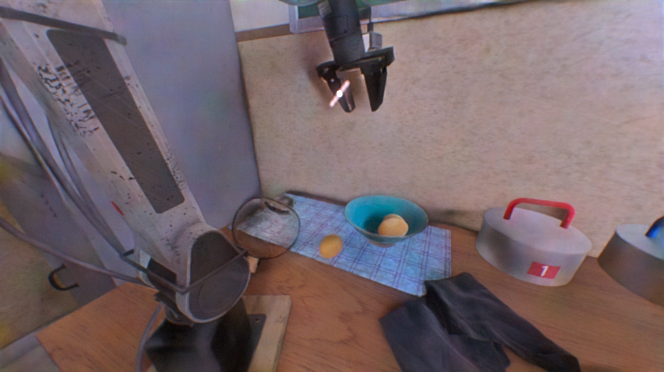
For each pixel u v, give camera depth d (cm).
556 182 42.3
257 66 61.8
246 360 24.2
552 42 35.6
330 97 55.8
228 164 66.4
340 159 61.5
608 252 31.6
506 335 28.6
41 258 93.2
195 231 16.7
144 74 44.5
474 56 40.5
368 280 37.8
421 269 39.8
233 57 61.5
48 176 36.3
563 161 40.6
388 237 37.6
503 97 40.9
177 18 47.9
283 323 28.7
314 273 39.2
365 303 33.5
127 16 40.7
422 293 34.9
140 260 19.6
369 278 38.0
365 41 37.3
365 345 27.8
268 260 42.3
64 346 27.5
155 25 44.7
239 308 23.7
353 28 31.9
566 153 40.0
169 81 48.7
